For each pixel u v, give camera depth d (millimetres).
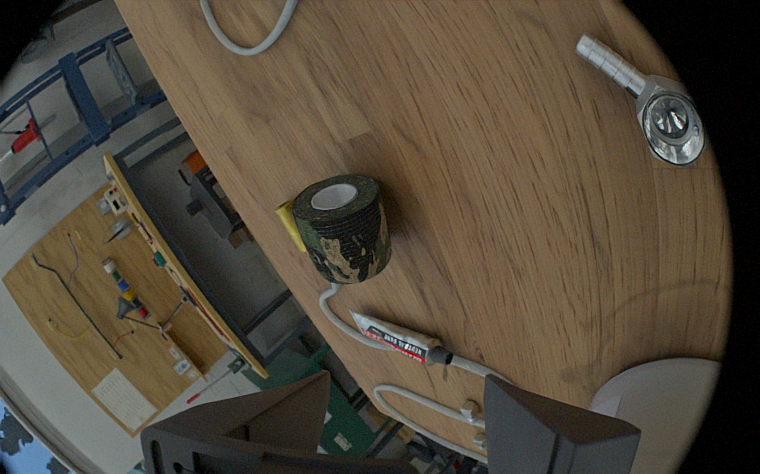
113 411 1892
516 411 88
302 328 2089
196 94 296
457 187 173
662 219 95
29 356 1539
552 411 75
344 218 187
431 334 288
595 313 151
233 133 298
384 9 125
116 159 1409
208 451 60
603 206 117
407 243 234
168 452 62
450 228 196
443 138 159
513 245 170
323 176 249
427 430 469
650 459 86
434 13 112
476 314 229
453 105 142
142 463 2003
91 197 1782
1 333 1402
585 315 158
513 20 93
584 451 52
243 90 242
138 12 258
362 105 179
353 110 186
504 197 156
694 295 95
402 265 254
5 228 1411
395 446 3498
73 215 1716
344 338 443
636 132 86
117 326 1934
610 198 112
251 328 2463
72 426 1701
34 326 1563
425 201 197
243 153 310
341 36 152
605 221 120
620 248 120
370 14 132
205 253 2299
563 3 73
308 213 199
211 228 2312
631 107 81
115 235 1652
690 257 90
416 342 281
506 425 95
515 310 198
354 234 195
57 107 1535
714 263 79
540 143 123
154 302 2086
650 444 92
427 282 246
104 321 1879
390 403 498
